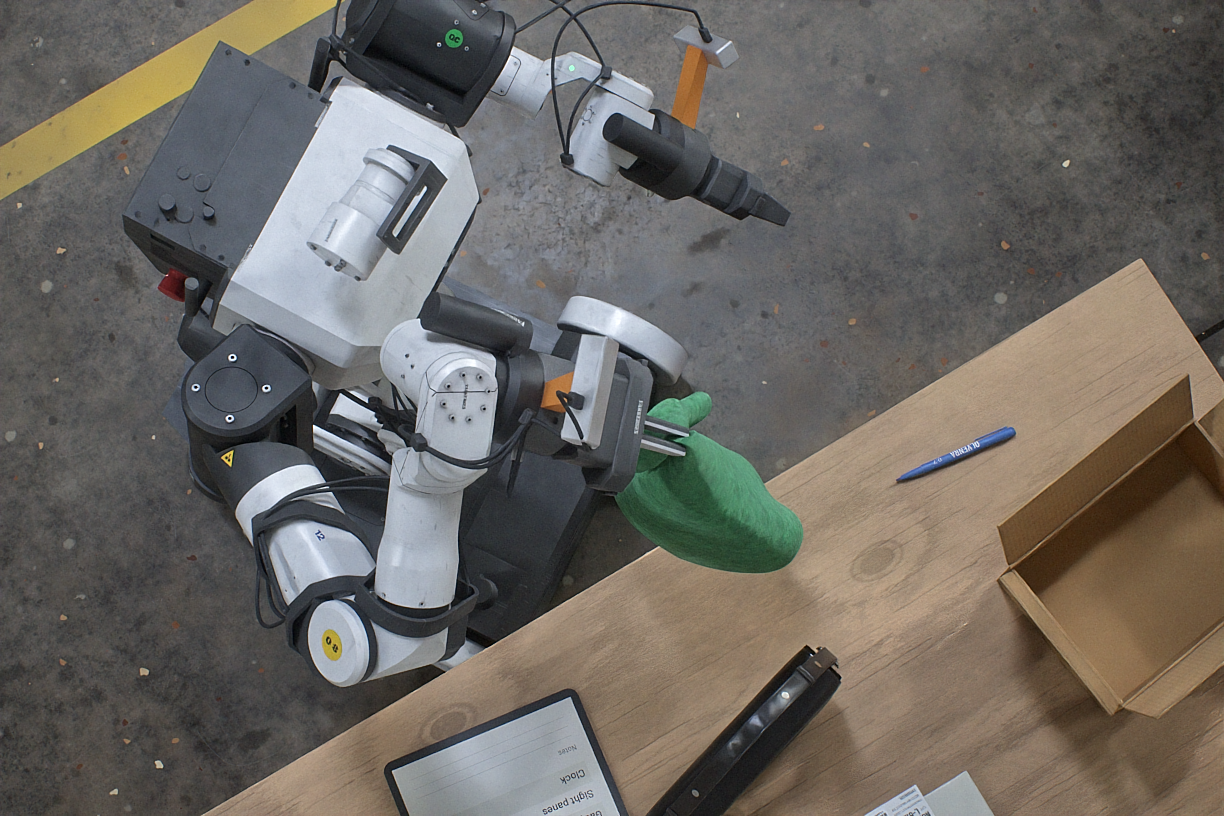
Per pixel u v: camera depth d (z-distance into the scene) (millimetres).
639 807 2482
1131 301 2576
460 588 2097
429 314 1981
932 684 2494
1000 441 2549
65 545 3551
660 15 3692
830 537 2536
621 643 2522
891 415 2562
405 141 2247
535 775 2491
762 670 2507
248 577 3525
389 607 2043
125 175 3680
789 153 3629
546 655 2524
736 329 3571
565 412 2022
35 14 3752
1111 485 2427
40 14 3752
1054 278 3562
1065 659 2304
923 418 2560
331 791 2503
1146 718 2473
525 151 3653
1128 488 2526
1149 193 3584
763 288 3583
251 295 2209
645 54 3678
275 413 2173
